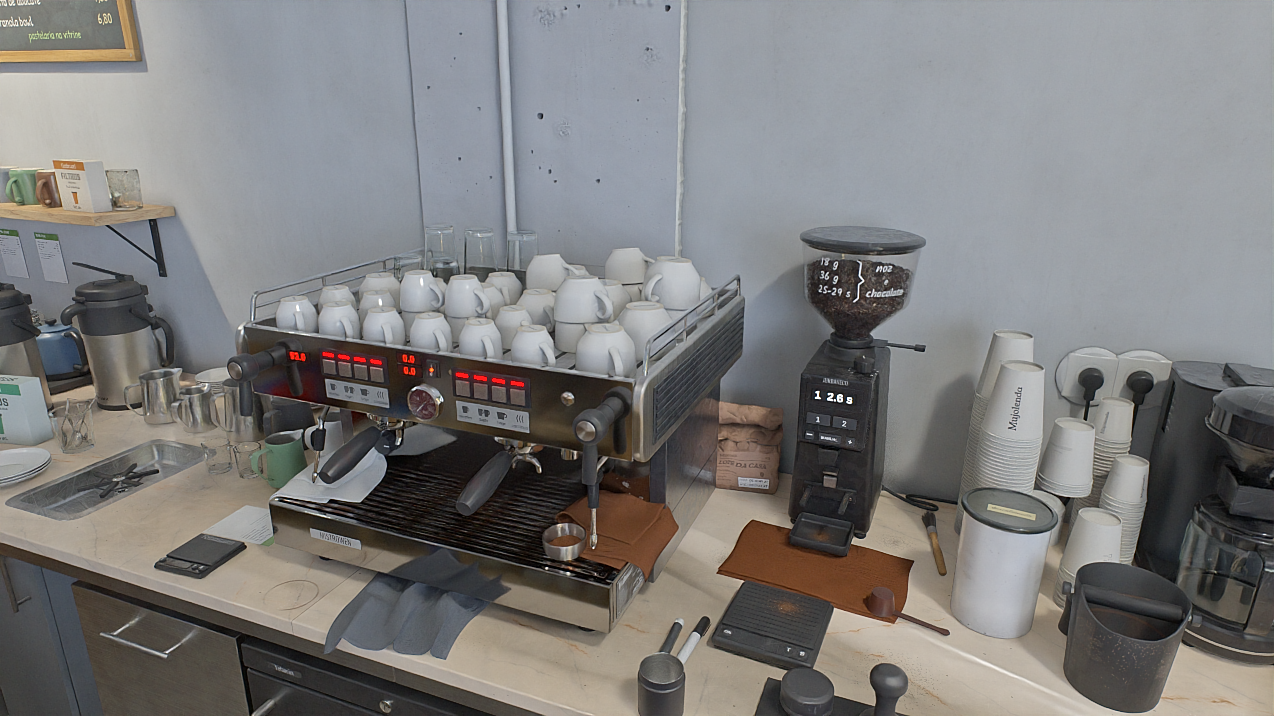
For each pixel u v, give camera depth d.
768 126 1.461
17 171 2.067
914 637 1.140
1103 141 1.271
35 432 1.791
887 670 0.931
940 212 1.393
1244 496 1.064
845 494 1.353
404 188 1.809
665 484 1.197
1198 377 1.200
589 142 1.589
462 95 1.665
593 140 1.584
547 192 1.658
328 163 1.870
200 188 2.050
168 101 2.003
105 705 1.488
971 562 1.133
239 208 2.019
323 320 1.175
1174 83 1.215
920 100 1.353
